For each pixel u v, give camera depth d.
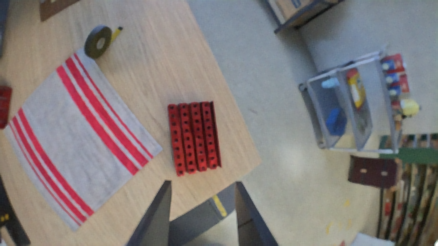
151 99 0.292
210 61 0.340
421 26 0.540
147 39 0.294
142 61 0.289
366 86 1.312
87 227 0.226
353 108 1.205
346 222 1.969
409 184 2.062
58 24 0.220
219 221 1.164
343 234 1.949
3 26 0.132
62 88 0.227
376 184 1.496
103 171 0.250
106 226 0.241
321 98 1.538
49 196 0.201
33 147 0.196
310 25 1.560
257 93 1.412
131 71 0.281
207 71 0.336
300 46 1.699
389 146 2.430
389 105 0.835
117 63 0.271
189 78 0.321
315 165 1.656
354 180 1.819
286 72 1.568
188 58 0.323
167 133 0.300
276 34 1.568
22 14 0.169
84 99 0.244
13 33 0.163
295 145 1.546
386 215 2.514
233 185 1.264
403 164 2.035
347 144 1.963
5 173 0.155
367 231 2.448
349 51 1.321
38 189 0.192
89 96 0.248
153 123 0.291
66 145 0.226
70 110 0.233
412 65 0.786
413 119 0.926
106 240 0.236
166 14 0.310
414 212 1.932
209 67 0.339
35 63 0.202
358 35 1.156
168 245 1.007
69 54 0.234
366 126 1.286
